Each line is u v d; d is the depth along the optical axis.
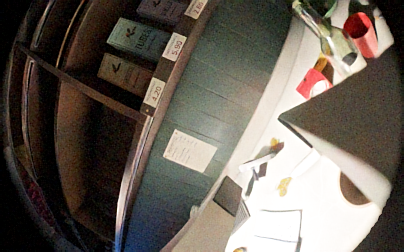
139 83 0.325
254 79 0.555
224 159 0.622
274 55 0.539
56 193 0.389
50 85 0.400
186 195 0.655
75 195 0.411
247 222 0.404
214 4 0.411
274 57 0.540
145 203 0.655
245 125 0.594
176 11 0.287
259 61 0.541
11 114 0.239
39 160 0.372
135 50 0.307
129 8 0.380
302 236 0.191
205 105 0.564
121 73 0.315
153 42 0.310
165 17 0.289
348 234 0.084
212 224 0.055
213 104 0.565
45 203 0.358
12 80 0.208
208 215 0.059
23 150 0.346
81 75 0.301
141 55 0.316
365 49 0.153
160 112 0.434
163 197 0.650
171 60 0.259
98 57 0.371
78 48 0.259
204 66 0.531
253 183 0.503
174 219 0.696
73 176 0.395
